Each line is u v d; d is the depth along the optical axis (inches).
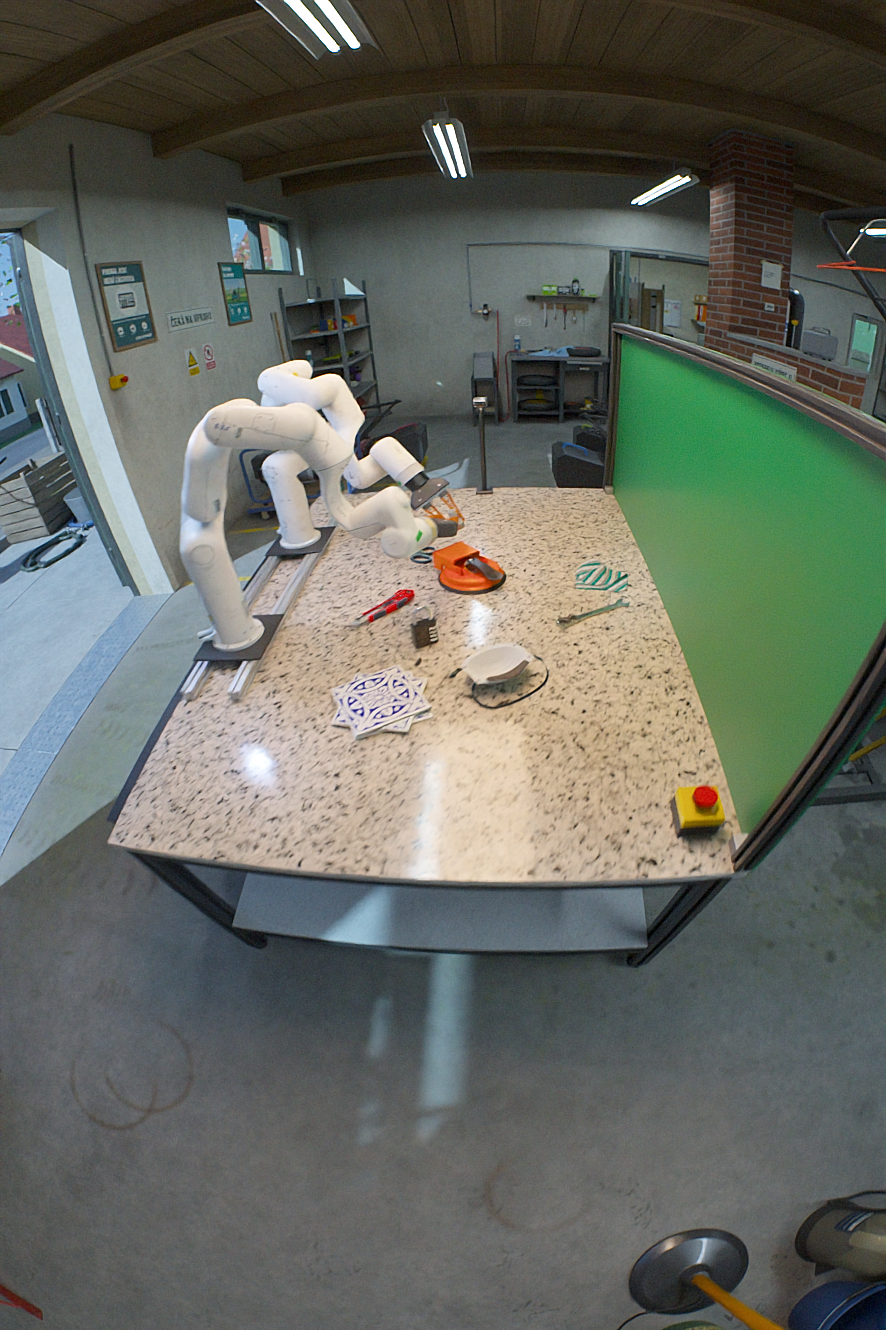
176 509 108.27
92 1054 39.20
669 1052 40.71
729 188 80.18
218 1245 24.08
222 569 40.48
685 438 38.91
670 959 48.52
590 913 44.96
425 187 136.07
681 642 44.48
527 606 50.33
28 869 57.38
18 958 46.86
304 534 59.38
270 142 77.30
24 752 74.62
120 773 71.09
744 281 99.34
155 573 106.72
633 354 50.84
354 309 178.78
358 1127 36.55
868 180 67.40
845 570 19.54
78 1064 37.85
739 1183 28.12
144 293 76.65
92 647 96.95
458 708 40.64
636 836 31.37
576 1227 27.32
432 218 147.22
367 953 51.36
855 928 47.08
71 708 82.74
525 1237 26.91
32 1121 30.52
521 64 45.07
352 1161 33.64
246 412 30.21
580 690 41.41
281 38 27.54
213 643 45.94
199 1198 28.26
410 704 40.17
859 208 19.76
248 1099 38.04
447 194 138.56
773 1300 15.32
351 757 37.48
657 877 29.09
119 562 104.15
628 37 29.91
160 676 88.08
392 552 40.60
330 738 38.94
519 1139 35.36
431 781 35.59
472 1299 21.28
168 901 55.53
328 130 76.54
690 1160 31.30
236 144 72.88
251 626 46.01
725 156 73.42
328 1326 17.64
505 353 192.92
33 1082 34.55
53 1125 30.97
